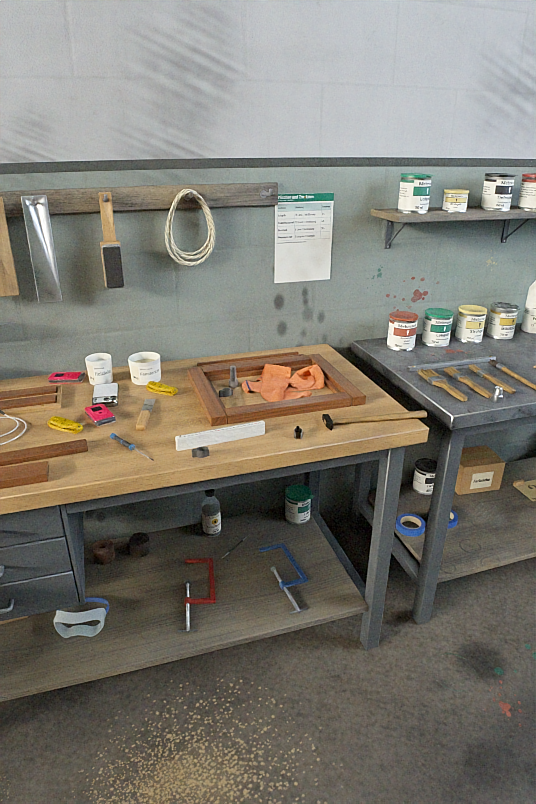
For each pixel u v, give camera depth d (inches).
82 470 50.33
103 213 63.66
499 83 73.36
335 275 78.09
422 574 74.09
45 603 54.34
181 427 57.85
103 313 70.45
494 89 73.52
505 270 86.61
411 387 67.74
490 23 69.55
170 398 64.24
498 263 85.65
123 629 66.76
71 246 65.90
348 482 95.19
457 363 73.41
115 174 64.05
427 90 70.88
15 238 63.63
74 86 59.03
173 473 50.57
